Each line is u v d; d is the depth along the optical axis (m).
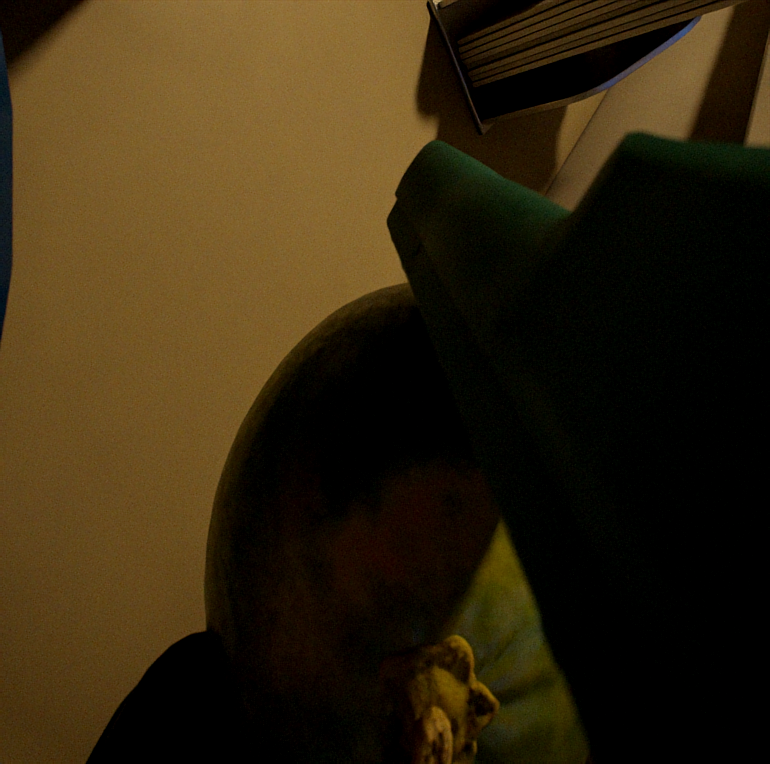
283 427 0.058
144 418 0.130
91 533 0.121
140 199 0.134
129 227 0.131
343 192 0.181
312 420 0.056
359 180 0.187
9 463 0.112
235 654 0.054
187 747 0.065
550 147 0.290
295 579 0.051
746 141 0.191
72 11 0.126
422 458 0.052
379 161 0.195
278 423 0.058
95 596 0.121
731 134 0.244
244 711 0.053
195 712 0.068
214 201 0.148
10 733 0.114
